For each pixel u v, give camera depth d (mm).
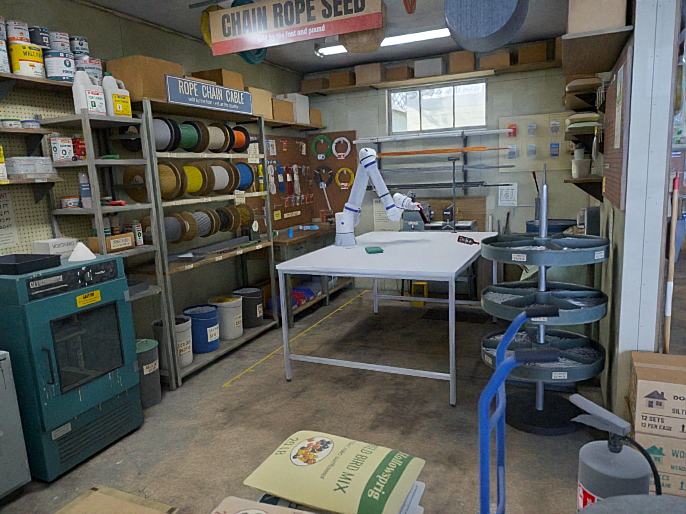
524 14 2556
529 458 2658
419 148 6001
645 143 2310
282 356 4327
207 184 4267
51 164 3170
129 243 3416
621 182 2394
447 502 2344
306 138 6517
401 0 3806
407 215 5767
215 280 4888
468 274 5547
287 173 5966
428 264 3377
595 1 2405
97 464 2810
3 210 2998
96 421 2874
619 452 1597
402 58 5826
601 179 3515
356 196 4501
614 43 2525
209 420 3253
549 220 5490
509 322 4933
